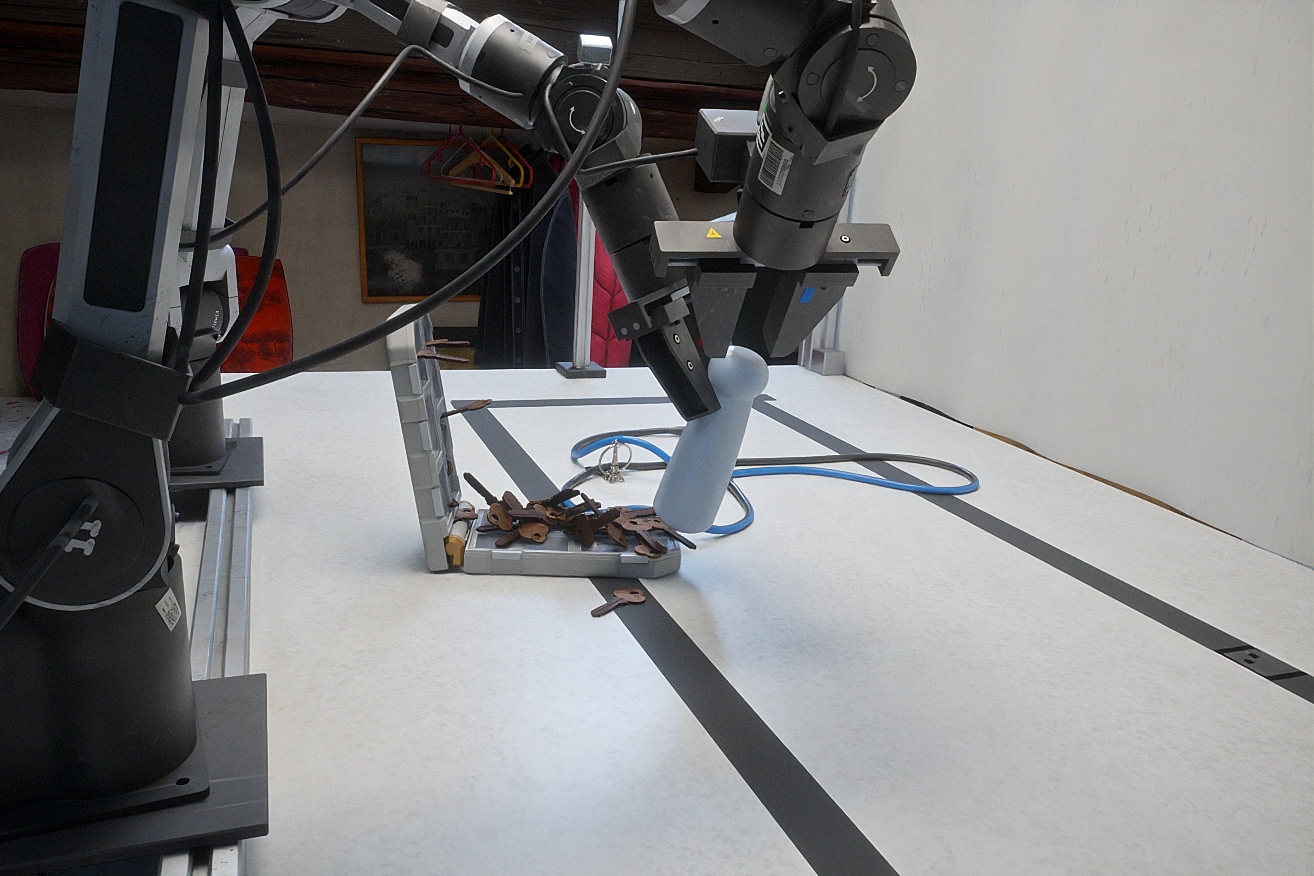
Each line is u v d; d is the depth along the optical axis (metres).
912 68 0.482
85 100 0.357
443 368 3.495
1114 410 1.085
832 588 0.767
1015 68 1.199
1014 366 1.233
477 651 0.636
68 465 0.366
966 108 1.299
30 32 2.254
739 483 1.005
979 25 1.269
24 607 0.390
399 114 2.670
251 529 0.788
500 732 0.550
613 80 0.389
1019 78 1.194
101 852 0.389
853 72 0.480
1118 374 1.077
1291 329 0.885
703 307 0.625
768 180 0.546
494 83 0.699
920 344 1.410
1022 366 1.222
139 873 0.429
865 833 0.485
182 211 0.381
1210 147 0.966
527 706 0.577
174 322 0.776
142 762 0.419
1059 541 0.900
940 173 1.352
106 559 0.379
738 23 0.458
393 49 2.471
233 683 0.512
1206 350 0.975
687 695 0.600
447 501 0.774
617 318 0.675
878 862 0.465
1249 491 0.929
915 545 0.867
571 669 0.622
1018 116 1.199
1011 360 1.237
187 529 0.801
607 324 2.923
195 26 0.363
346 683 0.589
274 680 0.588
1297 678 0.671
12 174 2.947
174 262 0.384
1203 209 0.976
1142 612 0.759
